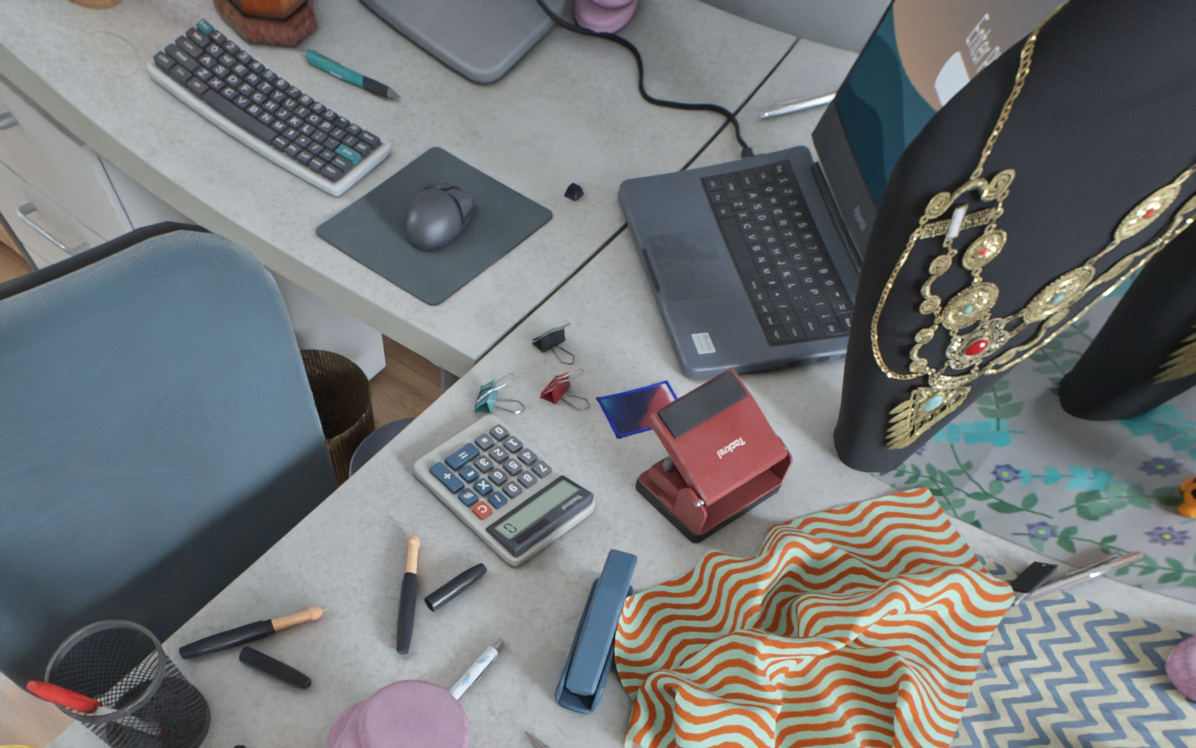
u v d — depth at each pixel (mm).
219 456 688
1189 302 647
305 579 658
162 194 935
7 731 1397
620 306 814
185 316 574
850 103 847
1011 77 514
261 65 962
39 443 563
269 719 598
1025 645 625
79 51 975
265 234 868
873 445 674
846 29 991
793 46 998
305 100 941
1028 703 602
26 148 1160
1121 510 681
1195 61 502
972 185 514
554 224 876
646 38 1013
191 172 910
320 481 808
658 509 687
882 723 592
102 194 1101
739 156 921
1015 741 587
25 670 703
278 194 898
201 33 975
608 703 604
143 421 610
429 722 512
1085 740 588
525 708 602
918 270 548
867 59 838
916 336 574
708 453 641
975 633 627
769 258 821
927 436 663
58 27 985
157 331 567
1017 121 509
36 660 704
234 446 693
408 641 617
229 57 964
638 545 673
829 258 818
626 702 604
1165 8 493
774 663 585
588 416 743
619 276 835
